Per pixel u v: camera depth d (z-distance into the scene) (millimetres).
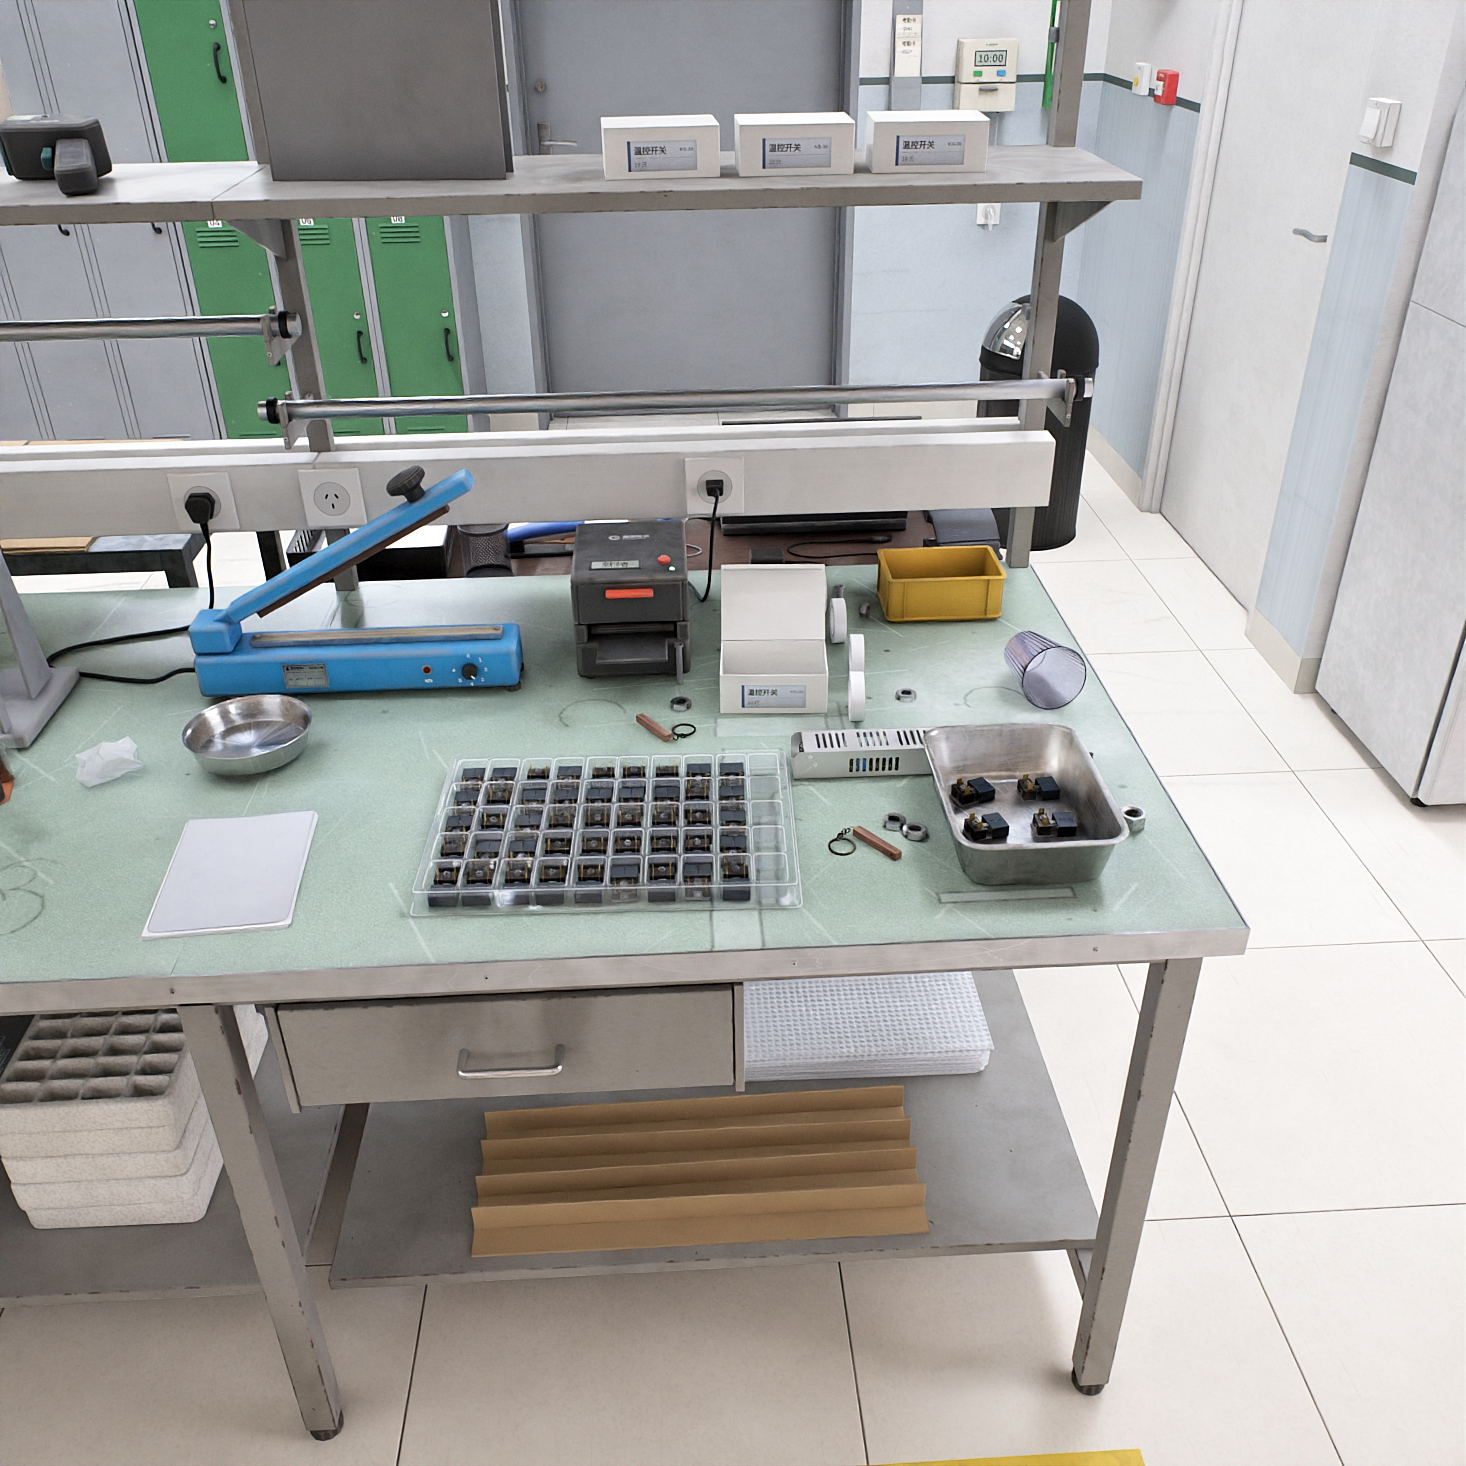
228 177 1614
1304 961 2499
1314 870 2738
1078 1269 1739
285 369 4533
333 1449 1718
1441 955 2509
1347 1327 1850
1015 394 1773
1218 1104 2201
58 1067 1730
